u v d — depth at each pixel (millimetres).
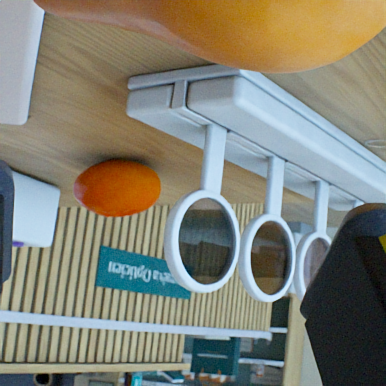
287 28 151
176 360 2642
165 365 2500
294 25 151
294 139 355
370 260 72
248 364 4771
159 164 523
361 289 72
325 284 83
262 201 640
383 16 163
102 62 324
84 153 505
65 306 2095
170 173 551
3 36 278
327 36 157
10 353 1874
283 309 4781
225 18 149
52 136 463
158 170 543
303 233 4696
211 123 338
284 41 155
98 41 299
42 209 604
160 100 325
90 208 504
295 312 4534
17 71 318
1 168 73
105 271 2261
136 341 2407
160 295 2543
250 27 151
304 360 4626
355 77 320
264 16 147
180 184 590
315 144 370
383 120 380
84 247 2184
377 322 67
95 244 2232
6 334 1874
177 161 510
